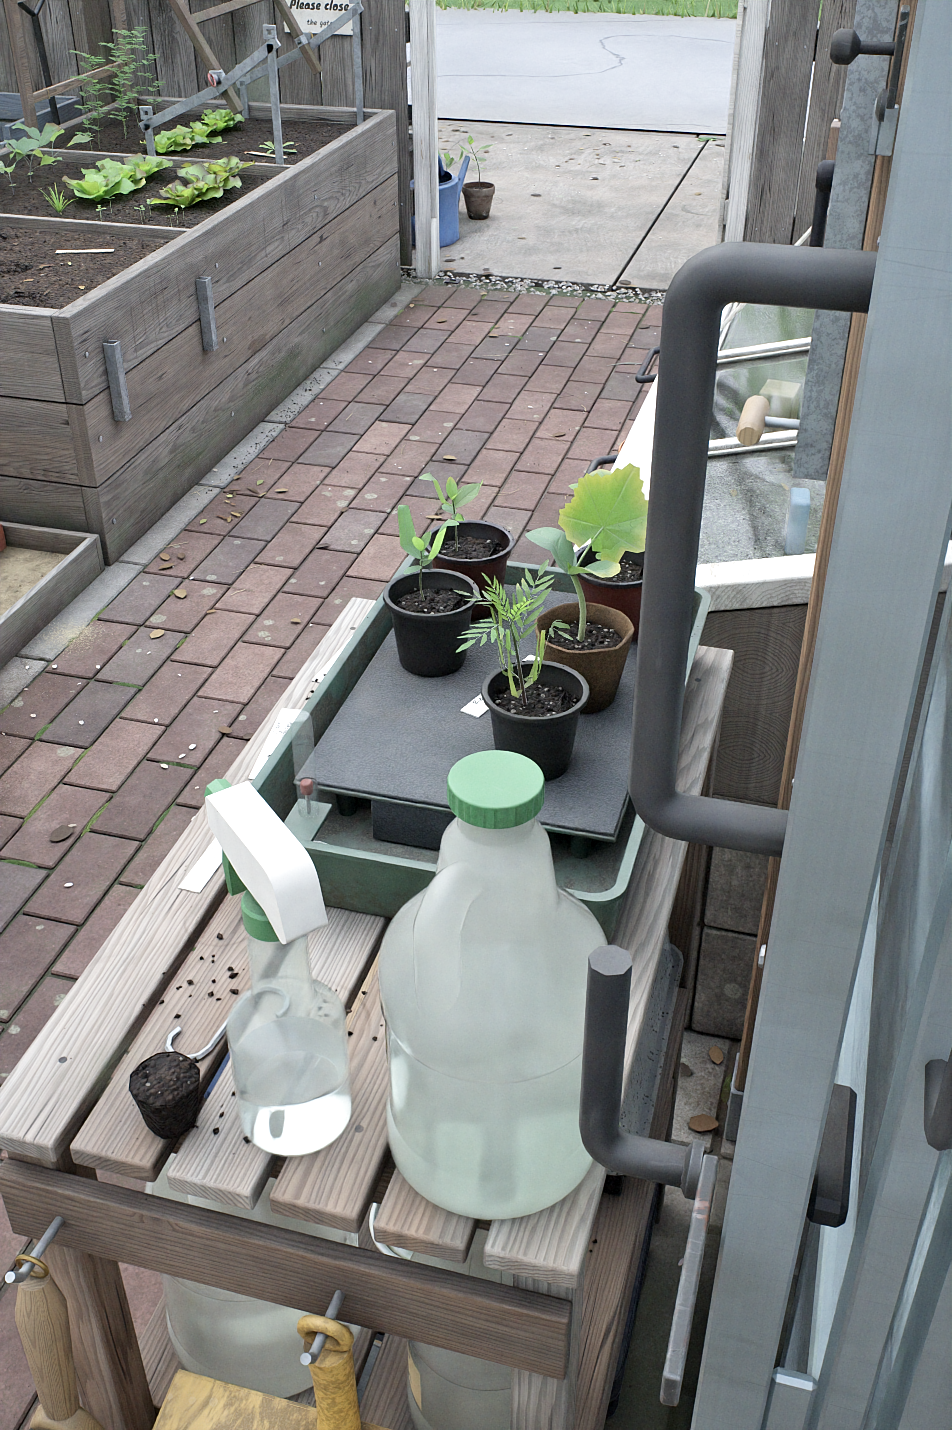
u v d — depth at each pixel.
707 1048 1.899
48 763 2.441
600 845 1.032
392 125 4.294
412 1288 0.795
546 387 3.887
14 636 2.718
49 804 2.345
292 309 3.771
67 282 3.003
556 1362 0.796
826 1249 0.655
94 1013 0.901
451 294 4.568
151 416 3.105
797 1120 0.439
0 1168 0.857
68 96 4.618
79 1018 0.898
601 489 1.043
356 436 3.610
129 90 4.407
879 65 1.080
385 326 4.317
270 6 4.334
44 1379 0.868
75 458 2.902
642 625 0.376
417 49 4.298
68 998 0.912
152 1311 1.580
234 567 3.031
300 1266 0.815
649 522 0.359
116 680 2.660
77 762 2.444
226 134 4.189
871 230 1.133
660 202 5.485
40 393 2.834
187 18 3.653
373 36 4.298
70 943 2.080
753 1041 0.427
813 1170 0.450
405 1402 1.079
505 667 1.004
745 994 1.852
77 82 4.125
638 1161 0.513
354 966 0.935
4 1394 1.500
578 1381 1.092
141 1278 1.614
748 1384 0.523
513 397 3.826
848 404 1.216
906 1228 0.452
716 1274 0.494
